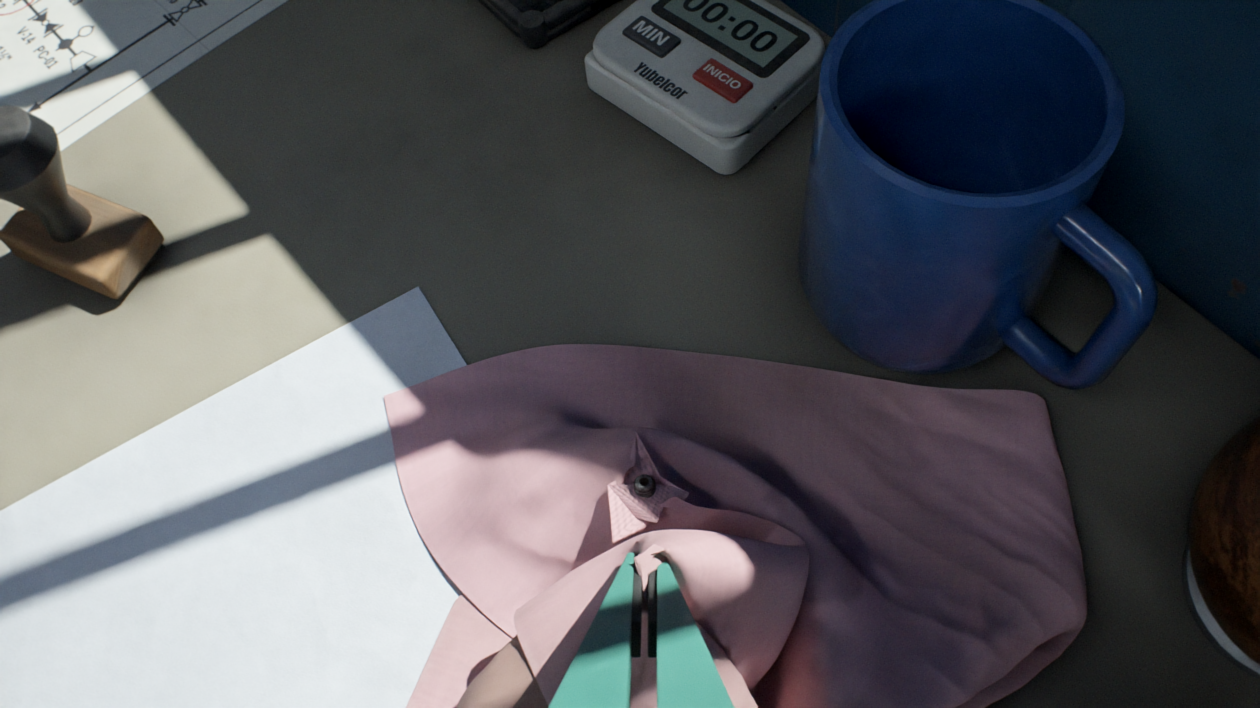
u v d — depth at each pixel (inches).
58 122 16.10
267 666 12.01
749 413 13.26
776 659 11.44
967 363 12.95
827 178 11.29
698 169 15.14
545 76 16.10
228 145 15.73
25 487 13.21
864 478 12.76
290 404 13.59
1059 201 10.26
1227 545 10.25
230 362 13.95
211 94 16.24
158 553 12.70
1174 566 12.17
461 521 12.43
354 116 15.88
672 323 13.97
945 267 11.05
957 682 10.45
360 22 16.82
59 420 13.65
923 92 12.86
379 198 15.13
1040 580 11.13
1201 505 10.87
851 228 11.36
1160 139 12.71
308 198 15.19
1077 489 12.67
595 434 11.77
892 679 10.53
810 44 14.97
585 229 14.73
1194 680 11.56
